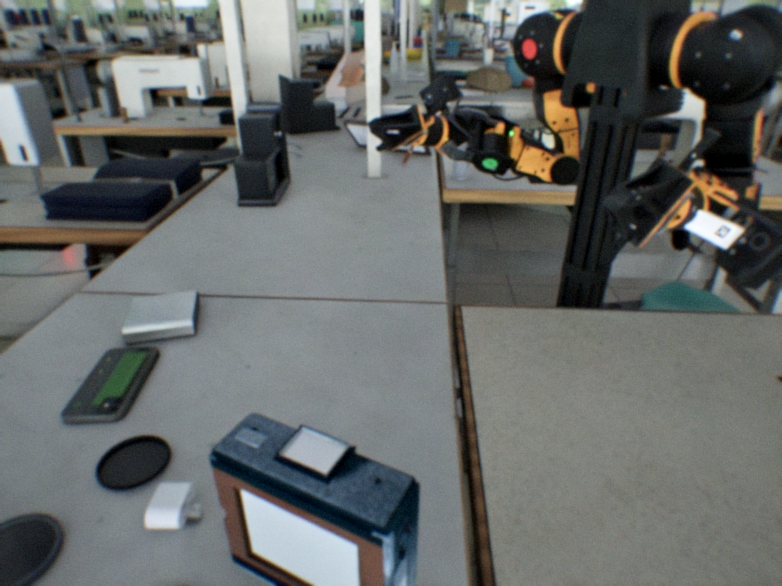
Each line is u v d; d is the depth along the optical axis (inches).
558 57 32.78
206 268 41.44
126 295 37.48
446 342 32.27
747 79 24.60
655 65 27.89
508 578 18.82
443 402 27.32
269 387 28.37
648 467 23.43
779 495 22.05
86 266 106.56
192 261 42.60
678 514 21.22
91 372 28.75
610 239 35.57
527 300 96.38
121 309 35.72
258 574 18.70
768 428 25.63
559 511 21.36
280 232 48.21
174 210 53.93
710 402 27.34
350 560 15.75
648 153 75.64
